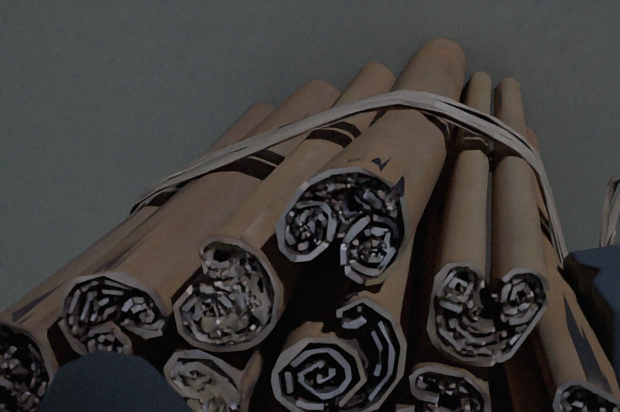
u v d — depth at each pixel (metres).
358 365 0.076
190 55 0.173
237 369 0.078
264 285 0.075
